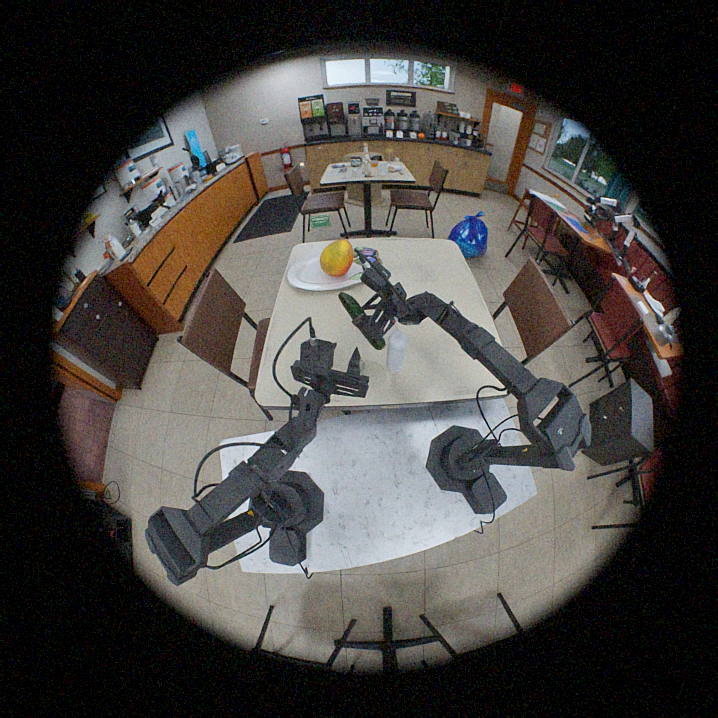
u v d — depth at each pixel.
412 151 2.373
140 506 0.892
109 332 1.012
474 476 0.508
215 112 1.611
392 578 0.826
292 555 0.434
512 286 0.892
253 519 0.364
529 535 0.852
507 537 0.876
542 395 0.248
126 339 1.213
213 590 0.682
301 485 0.576
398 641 0.556
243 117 1.867
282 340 0.675
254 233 2.434
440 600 0.718
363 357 0.638
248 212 2.851
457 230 1.733
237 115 1.799
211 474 1.108
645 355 0.985
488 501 0.491
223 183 1.940
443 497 0.554
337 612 0.702
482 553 0.851
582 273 1.772
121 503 0.857
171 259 1.432
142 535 0.770
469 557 0.850
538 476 1.038
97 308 0.863
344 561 0.468
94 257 0.900
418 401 0.570
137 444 1.145
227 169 1.912
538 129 1.721
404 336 0.490
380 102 1.968
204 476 1.096
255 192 2.864
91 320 0.814
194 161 1.671
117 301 1.072
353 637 0.597
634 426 0.650
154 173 1.227
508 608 0.507
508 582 0.707
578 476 0.975
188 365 1.507
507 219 2.612
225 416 1.305
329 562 0.465
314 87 1.655
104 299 0.924
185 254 1.616
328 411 1.324
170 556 0.139
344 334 0.678
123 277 1.000
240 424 1.281
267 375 0.617
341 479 0.594
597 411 1.093
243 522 0.339
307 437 0.322
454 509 0.533
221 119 1.765
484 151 2.170
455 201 2.808
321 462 0.619
